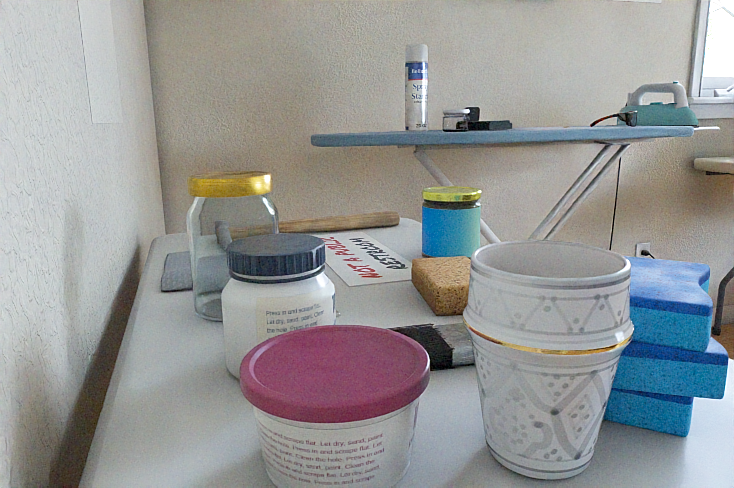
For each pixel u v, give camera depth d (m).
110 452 0.313
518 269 0.322
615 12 2.005
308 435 0.254
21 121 0.322
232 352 0.391
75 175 0.458
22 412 0.282
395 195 1.891
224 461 0.303
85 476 0.295
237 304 0.378
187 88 1.630
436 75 1.850
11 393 0.269
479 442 0.316
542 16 1.922
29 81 0.346
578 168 2.089
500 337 0.262
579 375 0.258
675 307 0.303
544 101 1.990
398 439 0.270
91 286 0.485
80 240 0.456
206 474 0.292
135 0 1.268
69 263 0.411
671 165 2.216
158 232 1.379
